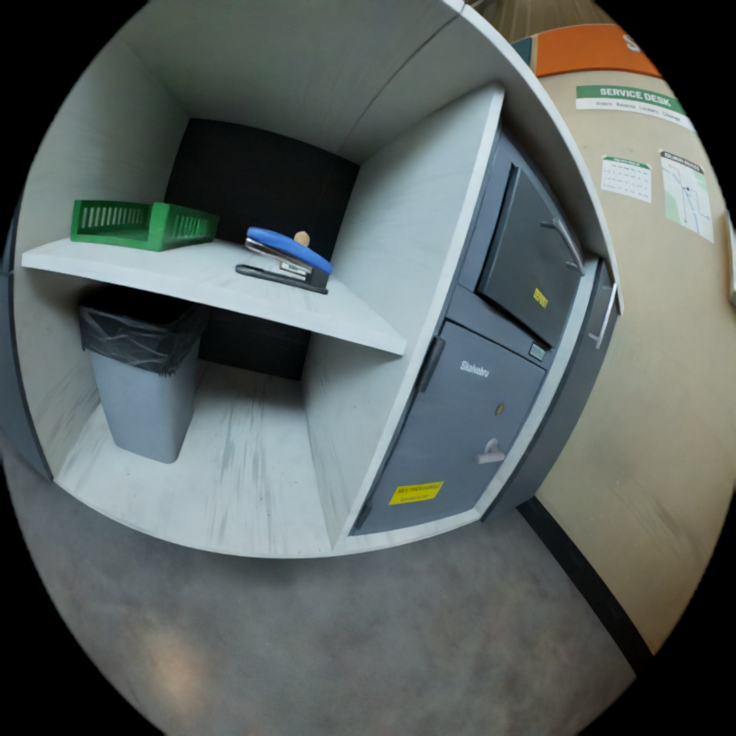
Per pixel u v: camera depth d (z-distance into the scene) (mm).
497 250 286
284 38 169
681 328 274
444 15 98
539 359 455
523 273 319
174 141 392
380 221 442
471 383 385
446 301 306
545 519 722
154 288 165
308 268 330
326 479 487
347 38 174
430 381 347
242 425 599
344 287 538
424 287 278
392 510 455
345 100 350
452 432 418
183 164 473
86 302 190
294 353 890
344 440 428
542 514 743
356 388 415
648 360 428
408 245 328
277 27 140
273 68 248
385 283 377
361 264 498
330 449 490
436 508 527
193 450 444
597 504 527
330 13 123
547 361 478
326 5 107
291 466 561
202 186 538
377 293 399
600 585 362
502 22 836
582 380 538
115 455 283
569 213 349
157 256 211
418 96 280
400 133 427
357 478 357
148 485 301
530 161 261
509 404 465
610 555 386
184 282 178
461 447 451
